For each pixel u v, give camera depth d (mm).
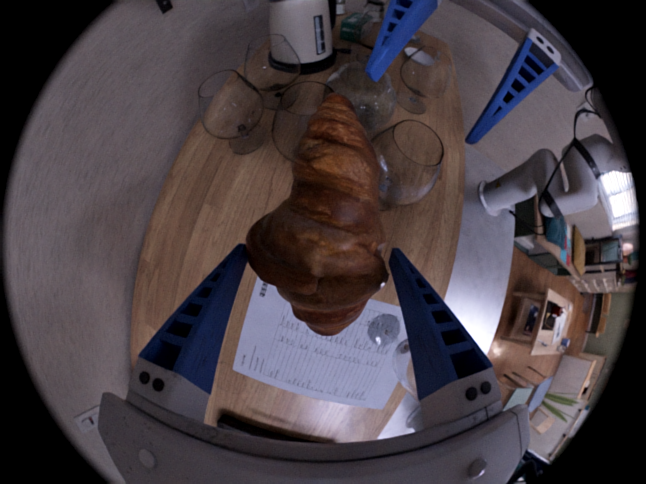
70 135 85
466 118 815
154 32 111
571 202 174
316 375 307
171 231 333
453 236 335
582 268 687
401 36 50
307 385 305
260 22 332
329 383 305
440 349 50
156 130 274
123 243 284
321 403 301
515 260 1230
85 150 130
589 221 572
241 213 337
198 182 344
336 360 311
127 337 308
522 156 770
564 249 799
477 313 479
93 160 155
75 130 91
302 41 282
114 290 269
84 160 135
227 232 334
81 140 113
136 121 213
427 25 390
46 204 77
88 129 117
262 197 340
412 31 50
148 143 269
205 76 316
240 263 95
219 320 70
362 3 386
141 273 323
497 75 429
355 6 412
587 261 704
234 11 224
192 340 50
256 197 340
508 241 504
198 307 65
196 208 338
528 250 1162
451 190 345
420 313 66
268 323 317
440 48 416
